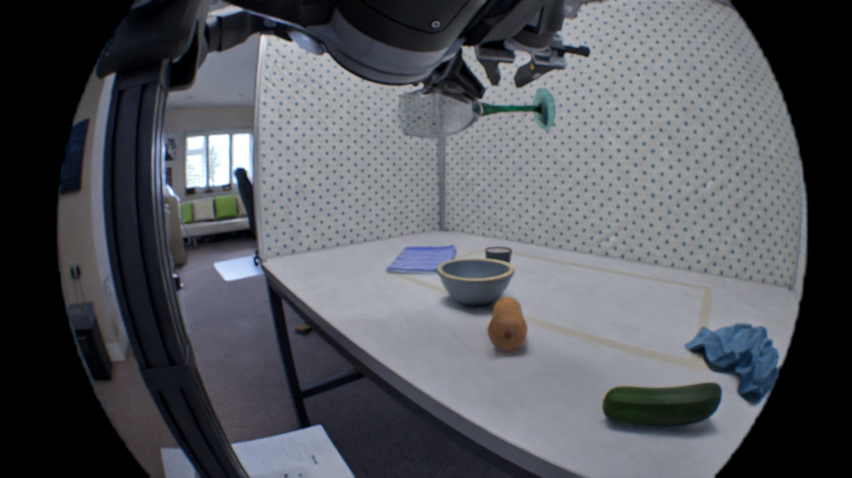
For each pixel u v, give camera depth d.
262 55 0.857
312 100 1.023
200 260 3.658
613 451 0.230
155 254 0.207
